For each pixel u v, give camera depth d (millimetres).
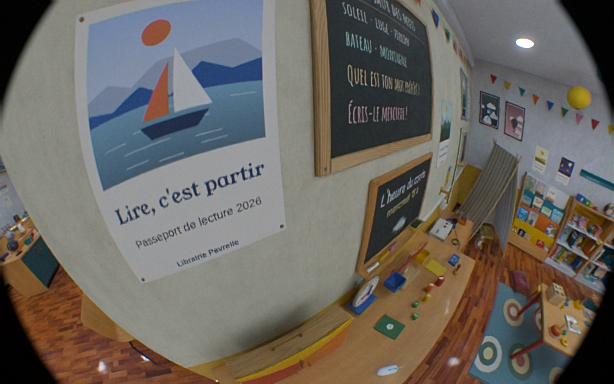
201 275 387
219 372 509
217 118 306
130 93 182
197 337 428
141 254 274
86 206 170
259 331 603
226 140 332
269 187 424
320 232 588
